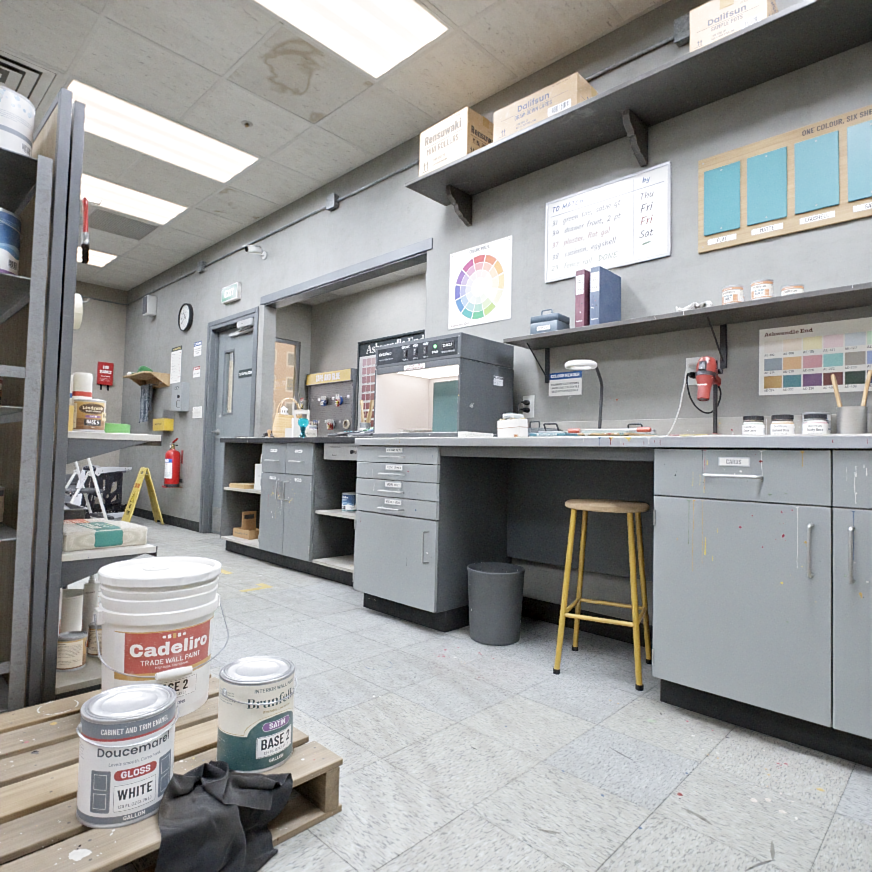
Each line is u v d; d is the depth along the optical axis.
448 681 2.054
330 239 4.297
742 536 1.706
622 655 2.372
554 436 2.264
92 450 1.708
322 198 4.398
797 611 1.599
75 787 1.149
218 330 5.636
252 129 3.661
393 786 1.391
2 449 1.993
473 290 3.271
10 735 1.348
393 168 3.824
